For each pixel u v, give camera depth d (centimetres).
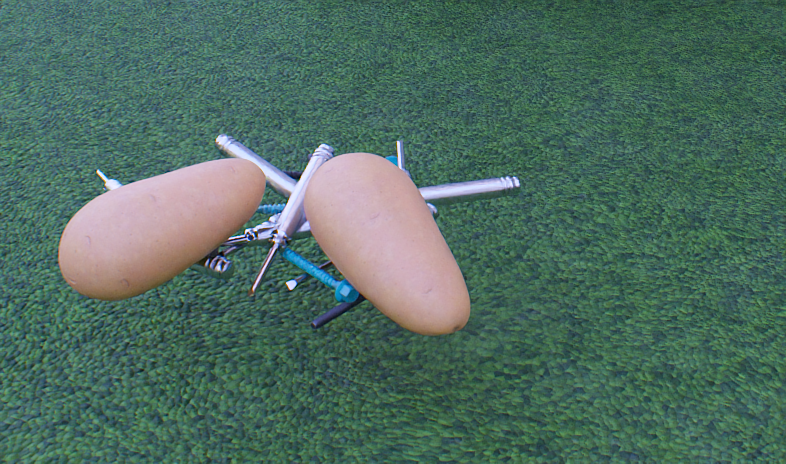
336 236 57.5
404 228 57.3
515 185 71.0
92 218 56.3
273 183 66.0
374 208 57.6
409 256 56.5
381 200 58.0
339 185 58.4
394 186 59.0
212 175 59.3
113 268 55.5
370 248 56.7
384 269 56.2
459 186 69.9
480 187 70.2
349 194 58.0
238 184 59.6
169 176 59.0
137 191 57.7
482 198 70.4
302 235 63.3
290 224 61.8
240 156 67.0
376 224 57.1
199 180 58.8
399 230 57.2
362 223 57.2
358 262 56.8
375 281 56.3
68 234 56.5
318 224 58.2
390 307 56.1
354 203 57.7
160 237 56.5
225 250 62.5
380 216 57.4
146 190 57.8
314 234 58.9
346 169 59.1
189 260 58.0
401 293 55.8
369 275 56.5
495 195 70.6
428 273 56.2
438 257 57.1
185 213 57.5
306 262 60.7
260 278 59.3
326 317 57.6
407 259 56.4
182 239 57.2
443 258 57.3
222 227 58.8
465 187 69.9
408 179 60.5
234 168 60.2
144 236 56.2
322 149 66.0
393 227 57.2
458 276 57.4
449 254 58.1
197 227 57.7
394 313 56.1
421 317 55.7
